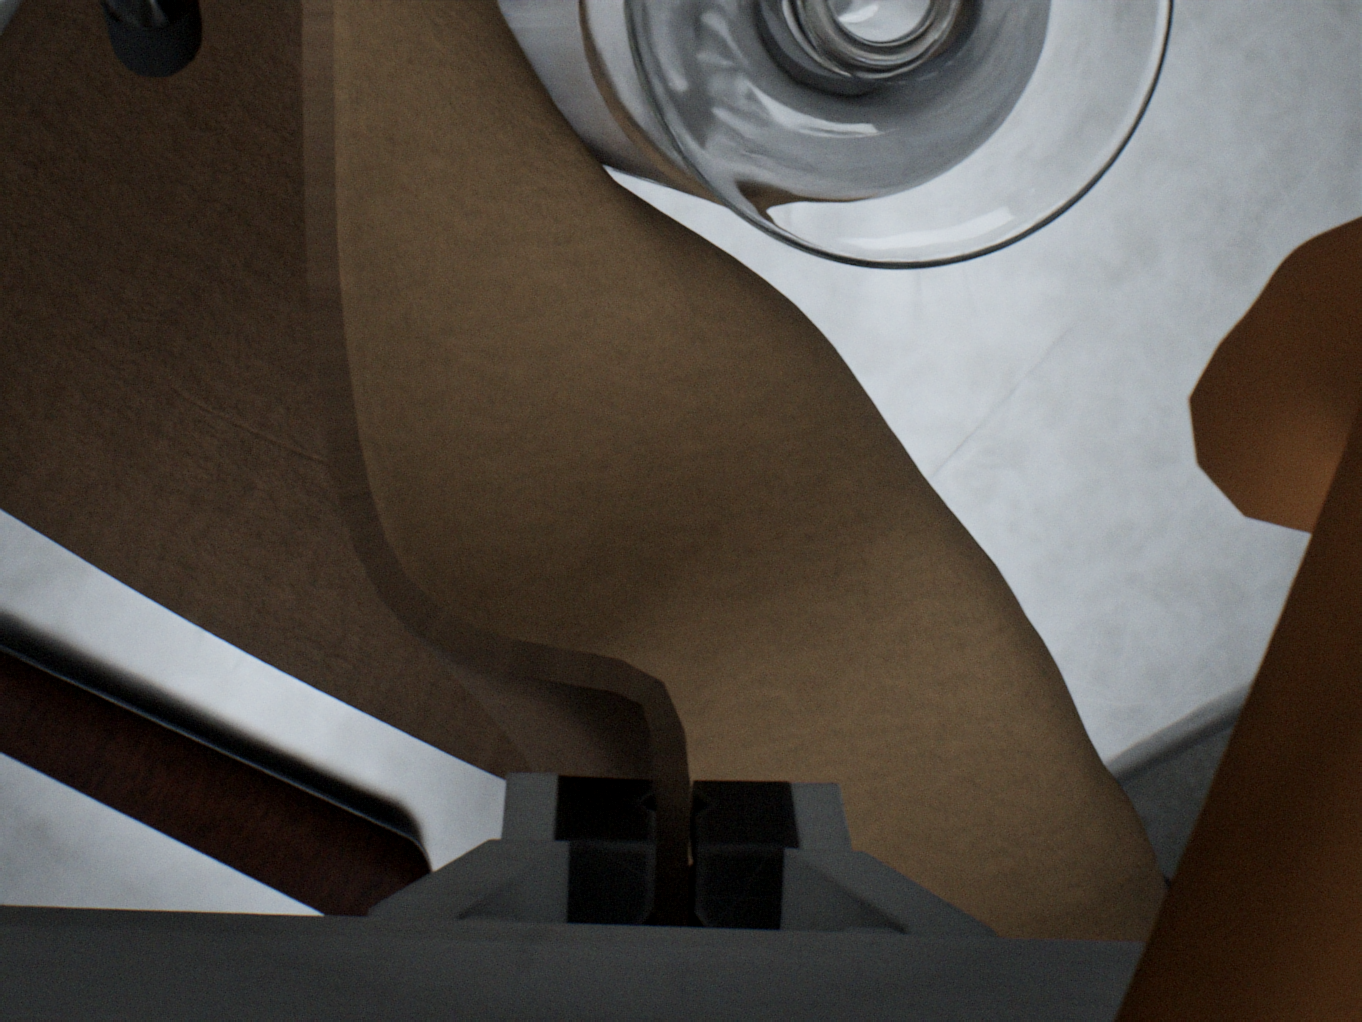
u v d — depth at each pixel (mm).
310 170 268
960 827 356
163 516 381
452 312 292
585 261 310
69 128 382
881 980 216
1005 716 364
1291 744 58
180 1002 209
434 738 389
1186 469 416
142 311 383
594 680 275
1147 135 415
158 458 382
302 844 377
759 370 336
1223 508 417
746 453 333
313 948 217
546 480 310
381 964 215
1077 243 413
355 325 271
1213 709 416
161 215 385
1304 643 60
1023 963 219
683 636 328
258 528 385
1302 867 55
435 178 287
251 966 214
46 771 372
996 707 363
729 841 258
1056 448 412
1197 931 55
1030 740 368
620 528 320
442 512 294
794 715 339
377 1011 209
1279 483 86
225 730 390
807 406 343
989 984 216
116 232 383
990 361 410
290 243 388
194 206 386
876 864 254
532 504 309
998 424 410
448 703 390
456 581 295
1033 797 367
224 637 382
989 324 410
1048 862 369
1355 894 54
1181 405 415
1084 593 413
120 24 339
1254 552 417
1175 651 415
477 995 212
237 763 379
